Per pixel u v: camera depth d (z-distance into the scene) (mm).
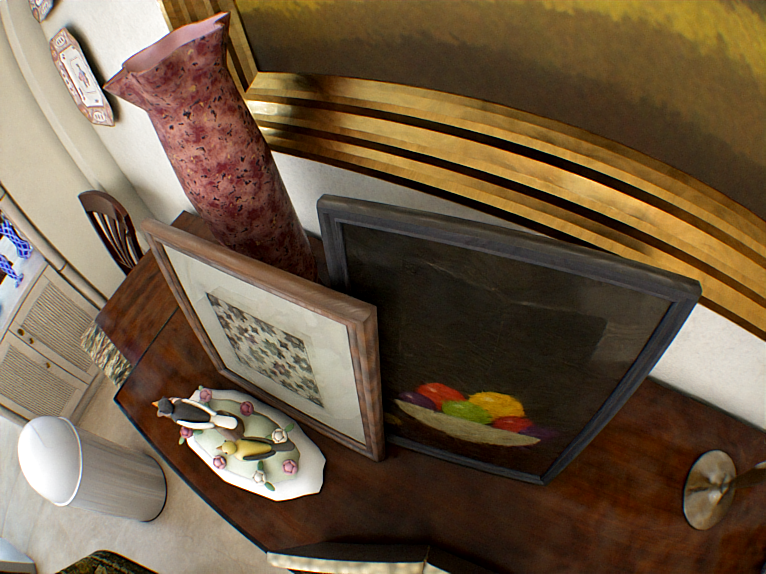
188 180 370
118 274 1637
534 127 292
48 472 787
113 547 1205
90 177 1204
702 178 224
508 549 403
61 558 1114
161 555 1201
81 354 1549
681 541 332
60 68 714
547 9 203
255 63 401
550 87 258
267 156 415
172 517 1308
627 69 203
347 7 286
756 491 314
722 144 188
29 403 1260
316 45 342
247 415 514
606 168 273
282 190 462
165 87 267
